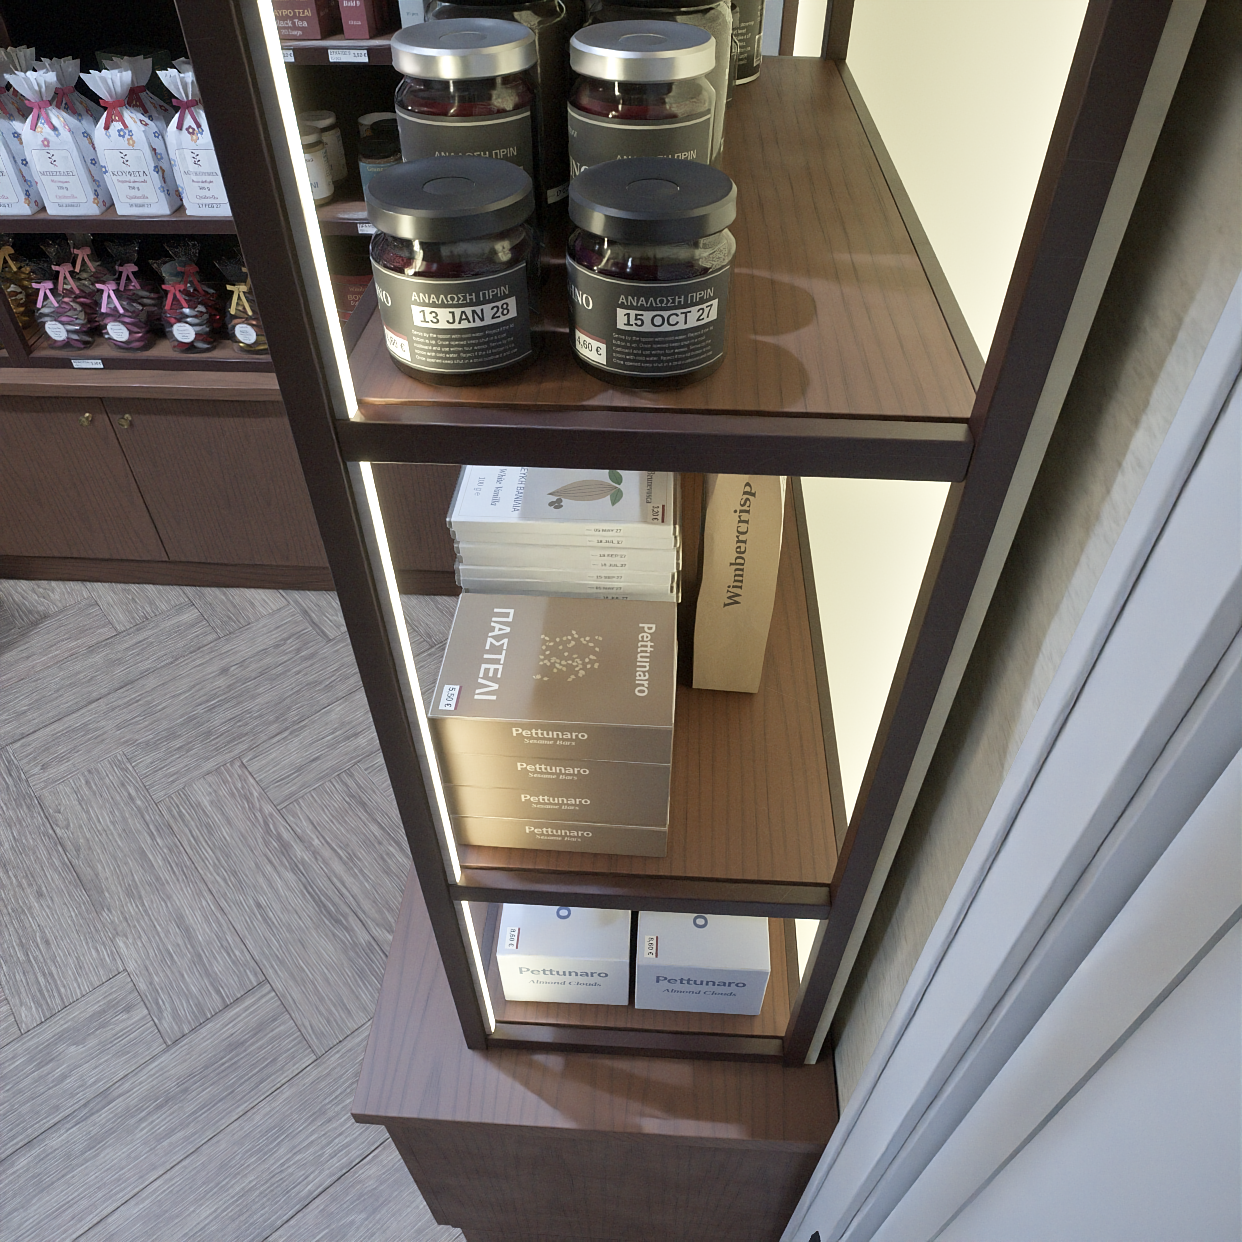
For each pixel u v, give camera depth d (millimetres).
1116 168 321
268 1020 1481
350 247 1835
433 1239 1264
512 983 881
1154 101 309
